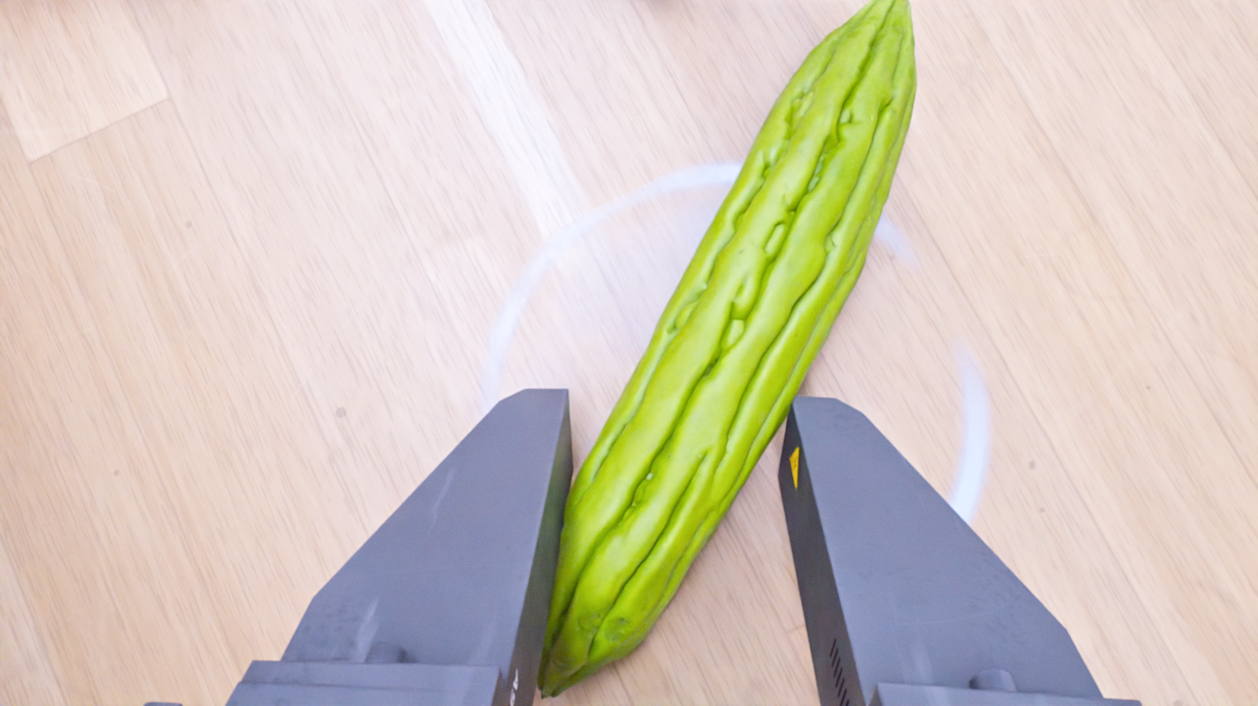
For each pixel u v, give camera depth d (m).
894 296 0.181
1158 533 0.174
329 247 0.183
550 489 0.132
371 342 0.180
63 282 0.182
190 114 0.187
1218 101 0.188
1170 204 0.184
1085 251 0.183
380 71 0.189
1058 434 0.177
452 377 0.179
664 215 0.184
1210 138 0.187
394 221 0.184
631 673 0.170
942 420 0.178
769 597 0.172
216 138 0.186
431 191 0.185
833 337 0.180
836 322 0.181
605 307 0.181
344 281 0.182
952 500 0.175
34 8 0.191
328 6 0.191
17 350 0.180
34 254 0.183
